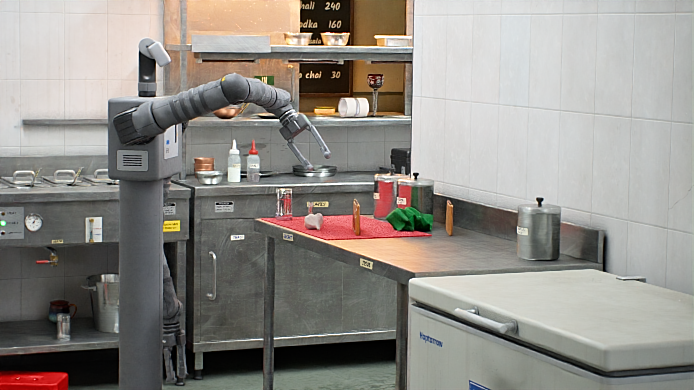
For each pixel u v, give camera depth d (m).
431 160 5.819
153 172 5.281
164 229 6.782
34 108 7.164
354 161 7.807
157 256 5.437
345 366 7.343
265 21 7.514
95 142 7.289
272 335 5.745
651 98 4.510
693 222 4.340
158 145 5.277
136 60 7.326
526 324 3.796
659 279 4.496
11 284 7.203
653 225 4.516
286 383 6.968
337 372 7.210
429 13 5.803
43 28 7.144
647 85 4.526
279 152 7.647
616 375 3.507
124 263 5.426
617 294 4.174
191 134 7.465
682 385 3.562
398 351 5.959
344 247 5.005
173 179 7.200
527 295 4.134
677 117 4.396
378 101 9.414
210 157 7.513
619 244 4.680
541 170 5.087
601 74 4.747
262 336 7.090
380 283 7.322
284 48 7.237
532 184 5.142
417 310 4.357
